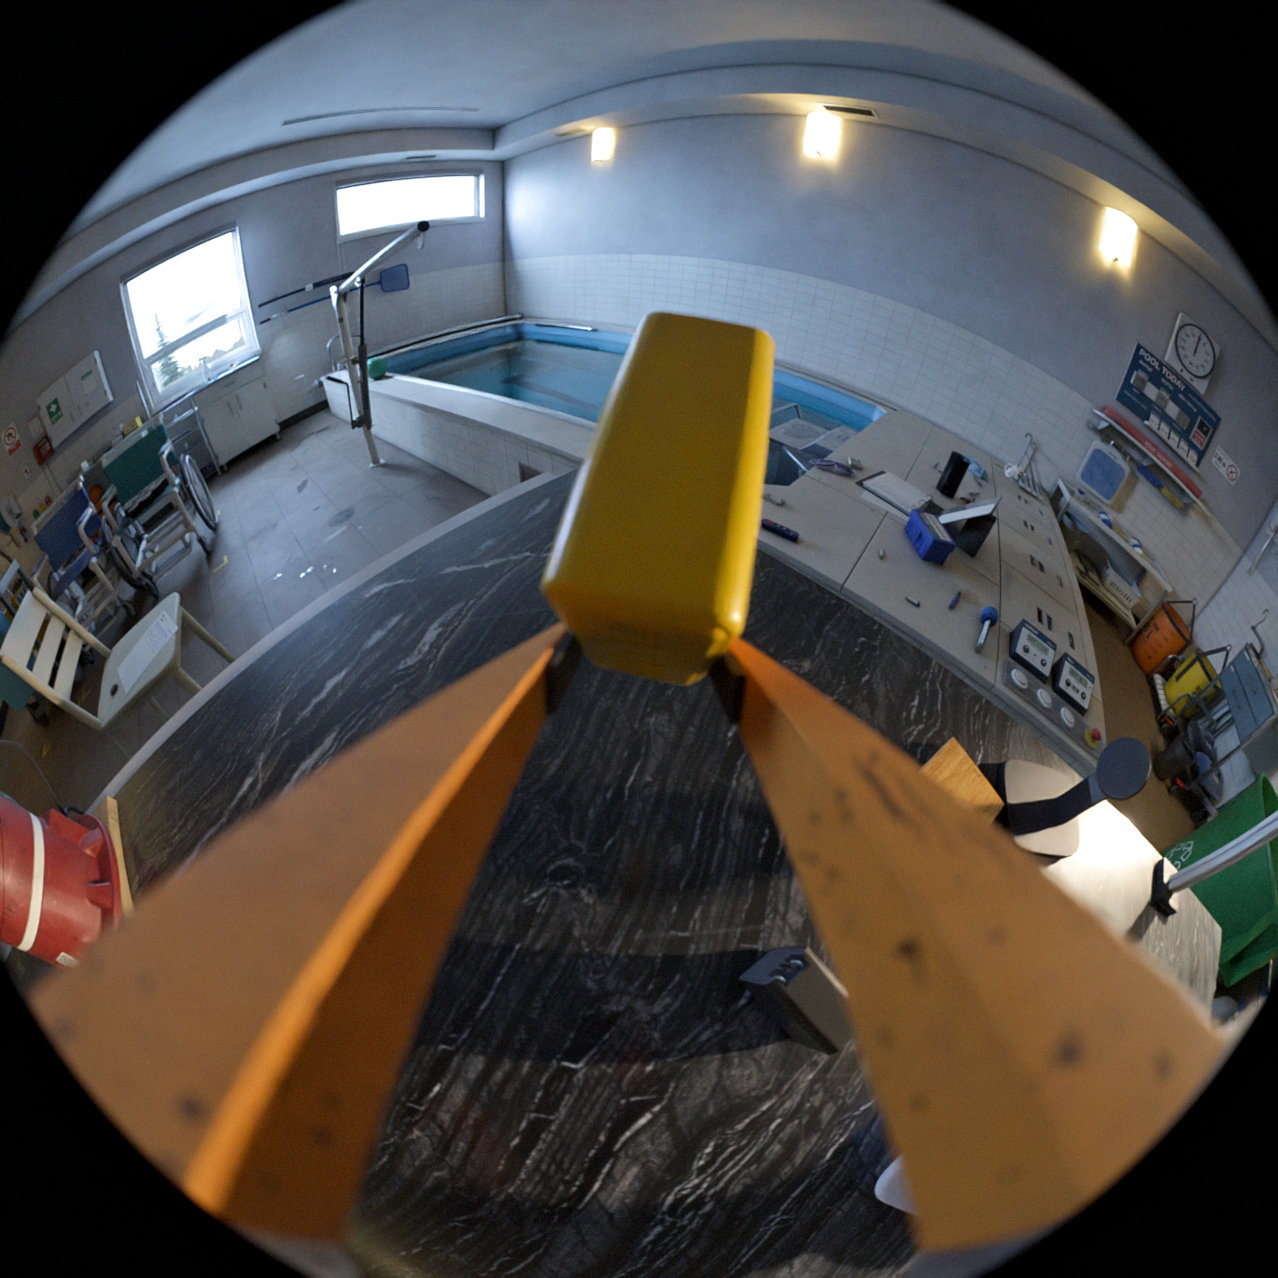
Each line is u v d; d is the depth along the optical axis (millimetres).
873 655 375
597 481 63
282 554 1630
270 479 2202
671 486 62
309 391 2950
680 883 243
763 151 1560
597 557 60
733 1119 139
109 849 134
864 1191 83
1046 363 1484
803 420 2198
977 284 1475
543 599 393
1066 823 244
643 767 294
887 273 1843
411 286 3046
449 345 3430
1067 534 1811
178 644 759
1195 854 378
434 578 404
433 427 1911
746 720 67
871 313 2135
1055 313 1206
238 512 1927
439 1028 165
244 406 2227
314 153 982
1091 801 214
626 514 61
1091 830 244
